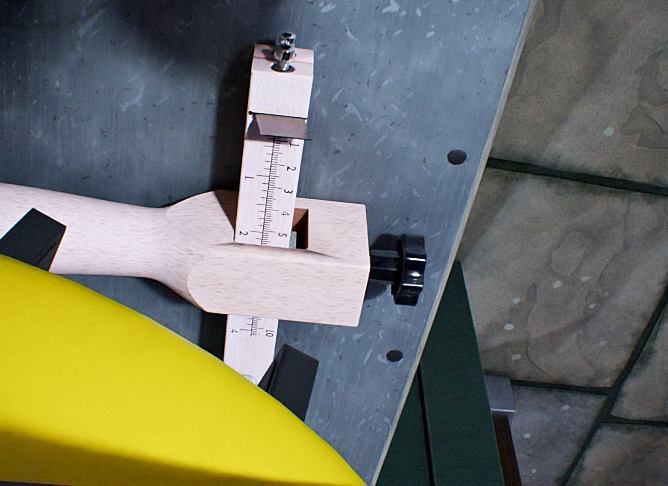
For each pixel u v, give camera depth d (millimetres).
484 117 343
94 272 343
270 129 299
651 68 1260
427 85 335
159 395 53
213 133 346
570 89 1283
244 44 324
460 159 354
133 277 389
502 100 341
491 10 316
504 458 1485
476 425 1159
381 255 354
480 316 1548
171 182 360
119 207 343
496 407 1567
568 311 1544
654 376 1650
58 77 330
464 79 333
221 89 335
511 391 1607
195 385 57
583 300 1529
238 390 60
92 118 341
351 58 328
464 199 366
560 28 1224
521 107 1302
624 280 1503
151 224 339
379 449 460
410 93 337
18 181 358
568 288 1512
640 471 1829
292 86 301
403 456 1110
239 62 328
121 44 323
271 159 318
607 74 1267
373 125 345
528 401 1684
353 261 334
